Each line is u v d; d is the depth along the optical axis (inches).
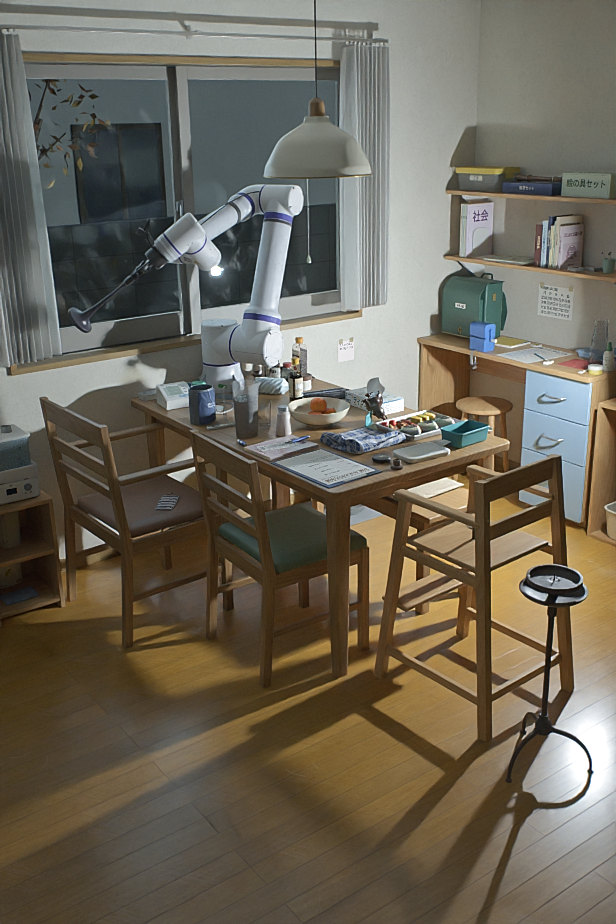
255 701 121.56
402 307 187.76
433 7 173.12
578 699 120.49
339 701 121.17
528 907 88.91
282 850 96.55
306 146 122.19
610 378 162.99
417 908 89.07
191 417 141.56
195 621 141.50
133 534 131.82
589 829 98.47
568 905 89.03
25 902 90.76
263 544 117.82
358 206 168.70
